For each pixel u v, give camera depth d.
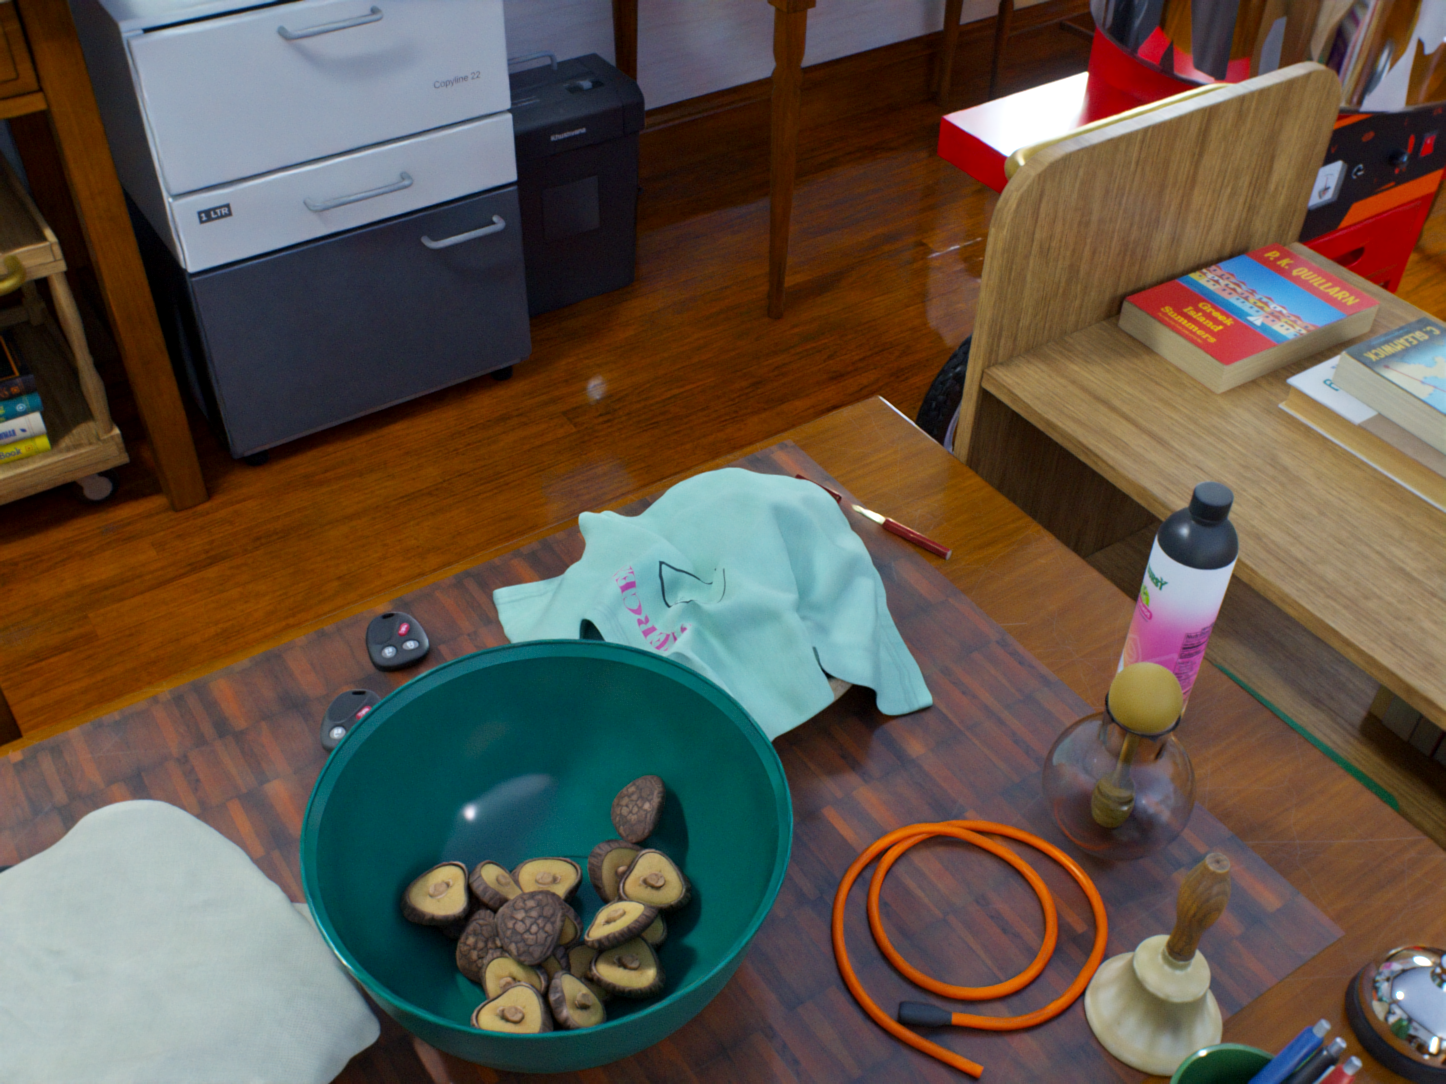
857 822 0.993
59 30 1.858
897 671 1.091
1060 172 1.232
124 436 2.528
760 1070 0.857
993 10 3.599
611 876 0.912
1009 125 1.771
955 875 0.962
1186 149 1.314
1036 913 0.941
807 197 3.206
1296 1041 0.749
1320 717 1.475
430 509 2.396
